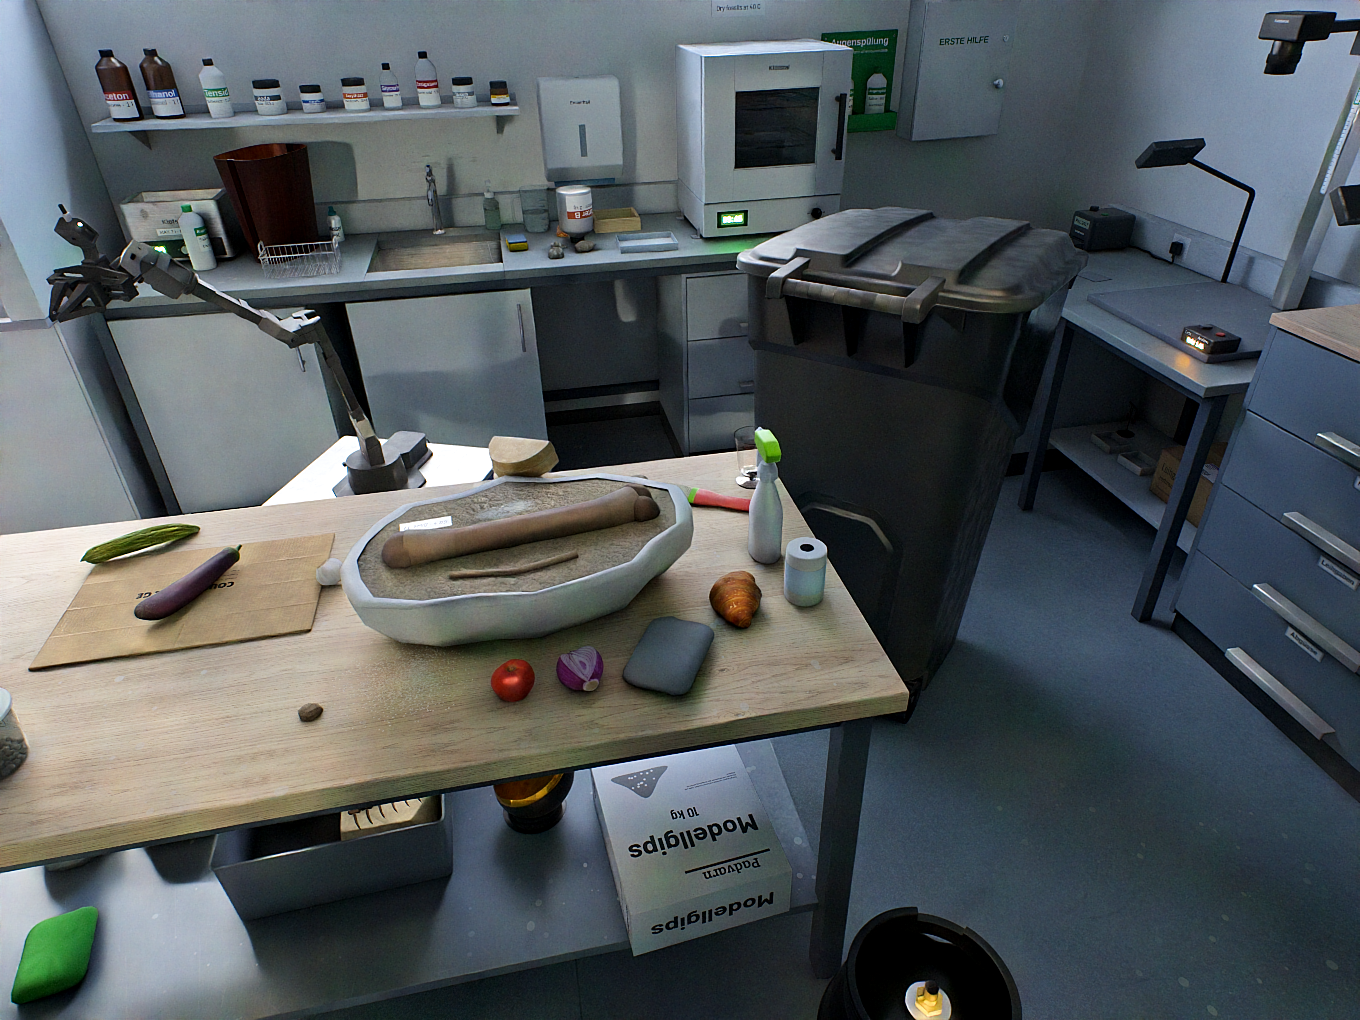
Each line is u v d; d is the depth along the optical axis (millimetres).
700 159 2951
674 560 1502
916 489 1952
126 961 1588
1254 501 2220
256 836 1787
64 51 2868
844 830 1504
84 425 2810
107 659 1412
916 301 1638
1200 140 2648
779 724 1283
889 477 1977
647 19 3131
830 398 1974
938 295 1700
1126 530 3070
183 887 1710
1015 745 2250
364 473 2027
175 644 1431
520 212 3332
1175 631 2602
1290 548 2134
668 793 1717
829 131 2940
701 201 3029
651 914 1515
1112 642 2576
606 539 1437
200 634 1450
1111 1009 1693
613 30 3128
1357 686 2009
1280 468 2133
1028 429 3308
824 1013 1359
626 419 3921
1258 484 2201
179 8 2865
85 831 1133
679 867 1577
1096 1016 1683
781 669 1349
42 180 2664
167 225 2891
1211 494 2359
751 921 1613
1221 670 2446
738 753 1799
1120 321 2633
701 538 1663
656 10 3122
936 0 3189
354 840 1587
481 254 3272
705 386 3244
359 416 1992
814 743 2269
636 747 1250
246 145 3096
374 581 1353
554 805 1739
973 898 1891
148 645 1430
